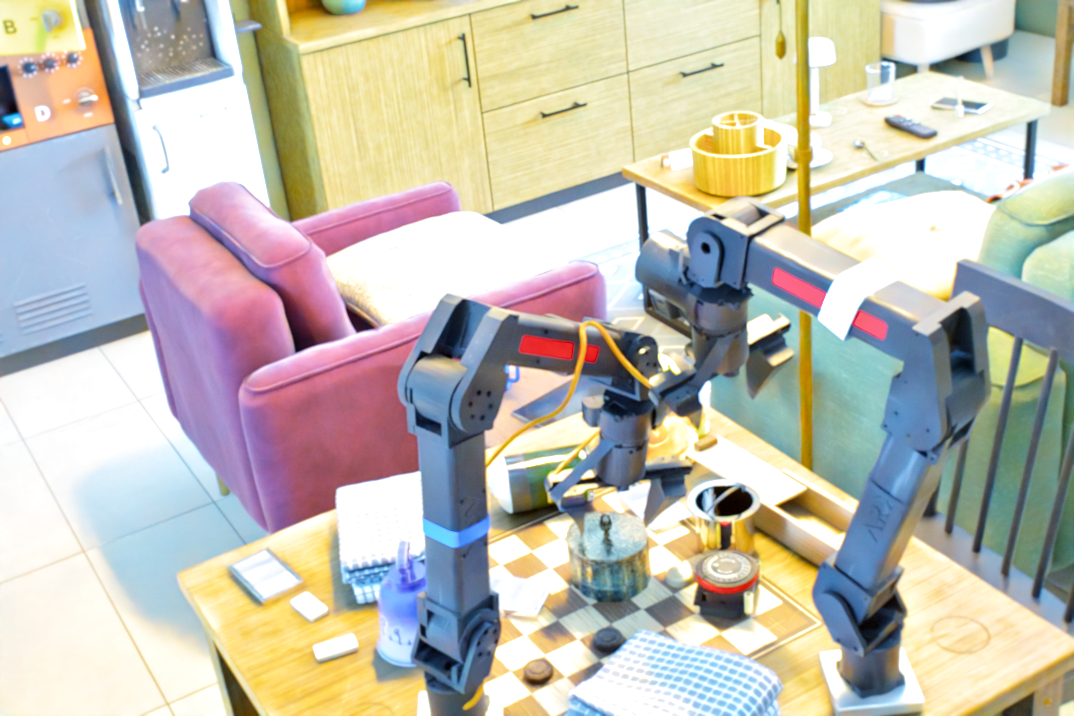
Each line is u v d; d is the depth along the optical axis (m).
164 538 3.154
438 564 1.368
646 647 1.449
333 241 3.158
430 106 4.220
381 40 4.060
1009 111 3.770
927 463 1.241
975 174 4.545
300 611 1.655
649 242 1.398
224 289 2.542
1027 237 2.302
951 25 5.064
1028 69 5.443
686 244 1.378
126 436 3.587
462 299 1.323
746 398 2.875
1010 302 1.939
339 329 2.639
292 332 2.620
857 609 1.370
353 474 2.639
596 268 2.798
